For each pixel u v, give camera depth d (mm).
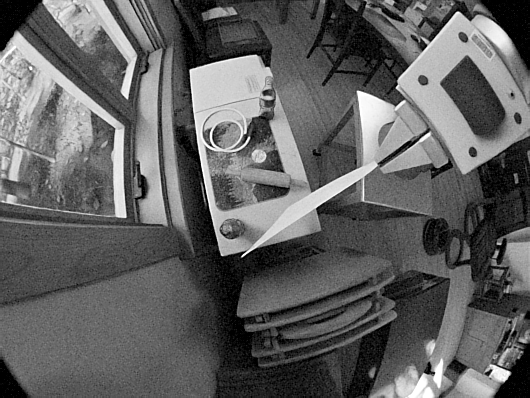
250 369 439
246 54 882
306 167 1222
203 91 571
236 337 698
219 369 496
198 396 294
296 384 363
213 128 544
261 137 548
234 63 590
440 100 53
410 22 644
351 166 1229
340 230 1175
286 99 1289
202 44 724
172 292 440
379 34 569
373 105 560
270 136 549
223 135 548
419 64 51
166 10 640
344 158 1235
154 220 538
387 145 106
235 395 350
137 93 596
